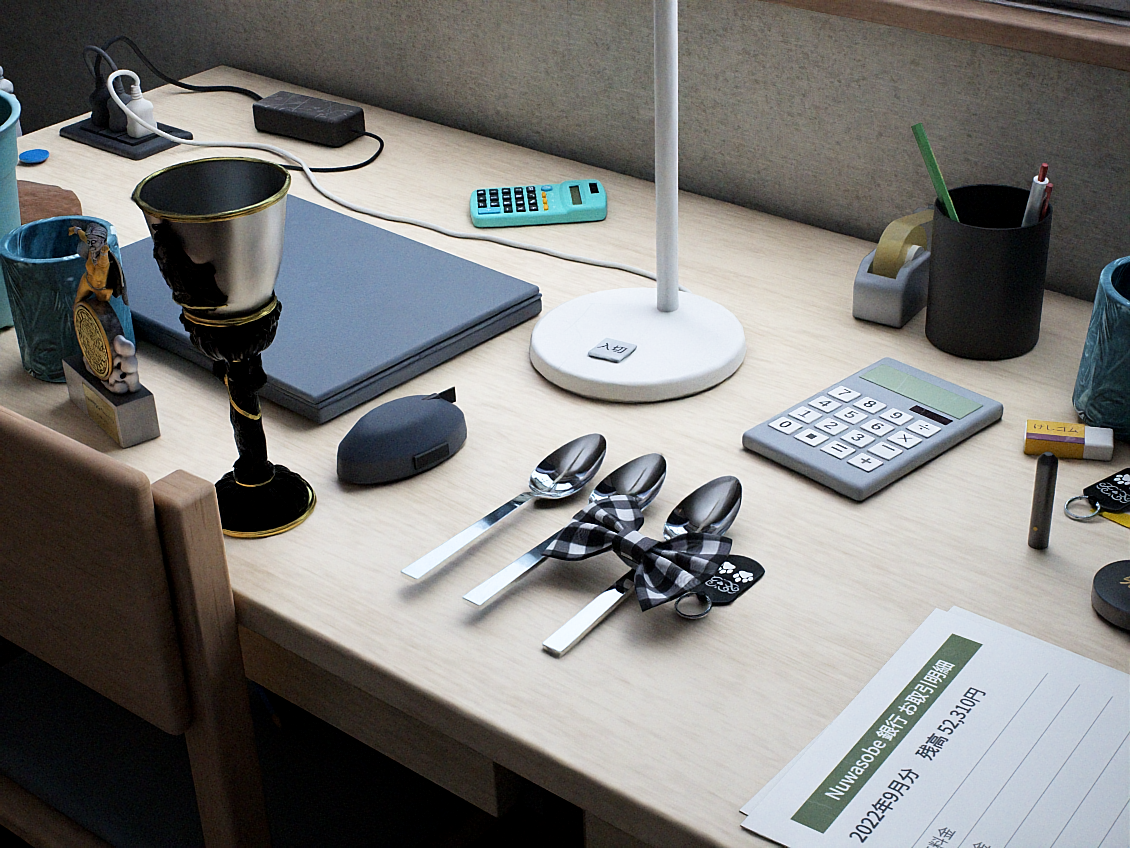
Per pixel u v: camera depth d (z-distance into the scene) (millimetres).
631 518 1042
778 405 1199
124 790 1282
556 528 1078
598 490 1097
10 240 1253
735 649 968
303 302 1306
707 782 876
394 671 962
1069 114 1281
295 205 1466
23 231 1266
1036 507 1028
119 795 1278
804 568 1032
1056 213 1321
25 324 1245
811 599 1005
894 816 847
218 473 1148
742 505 1093
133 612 1004
